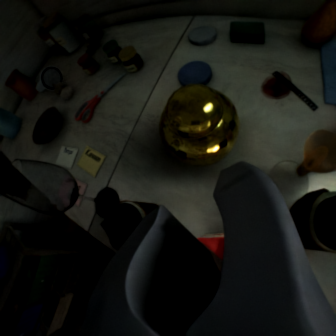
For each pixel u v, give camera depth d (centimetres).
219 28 45.5
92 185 44.2
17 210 98.4
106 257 128.8
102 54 62.3
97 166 45.1
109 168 43.7
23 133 68.6
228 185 7.1
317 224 24.2
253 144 33.0
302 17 35.9
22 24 69.0
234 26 39.7
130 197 39.3
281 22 38.5
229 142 26.6
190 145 26.6
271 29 39.0
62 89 57.4
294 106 31.6
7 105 77.6
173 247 9.0
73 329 118.2
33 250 82.1
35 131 56.9
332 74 29.5
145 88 47.5
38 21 67.2
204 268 10.0
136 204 28.0
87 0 59.1
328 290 20.8
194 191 34.7
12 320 89.0
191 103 24.0
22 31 70.1
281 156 30.3
